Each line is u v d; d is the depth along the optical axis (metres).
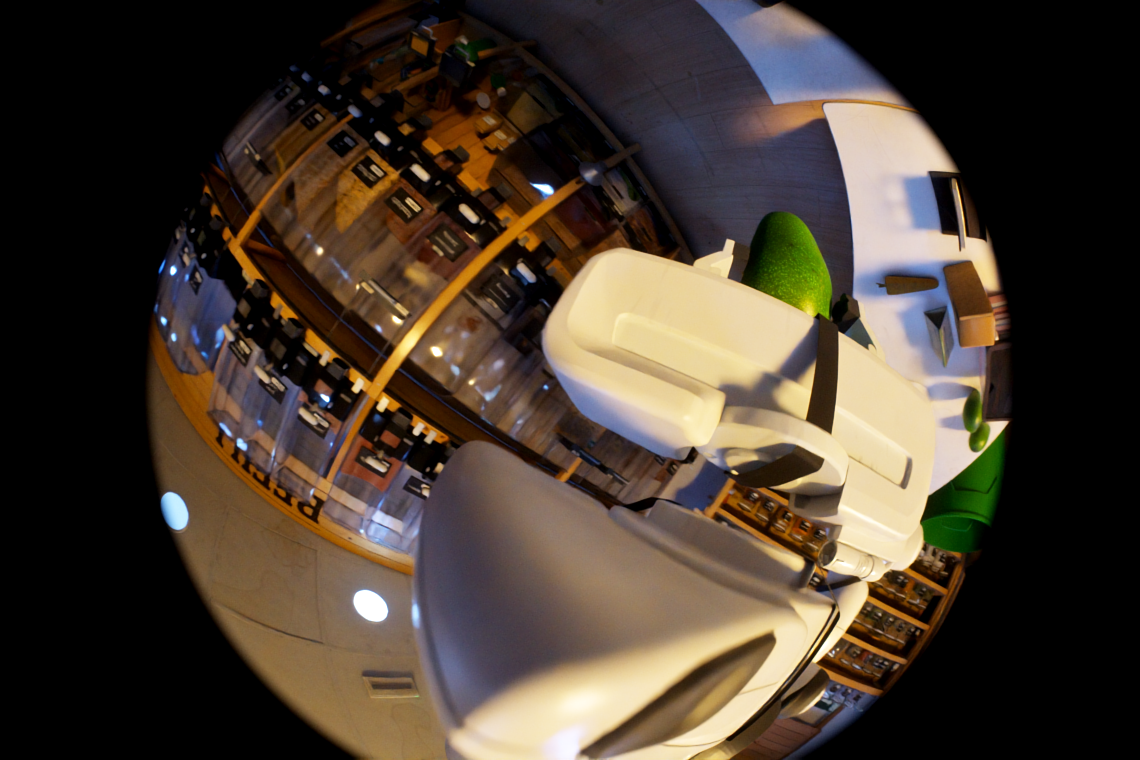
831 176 0.446
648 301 0.092
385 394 0.723
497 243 0.794
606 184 1.107
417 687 0.440
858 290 0.268
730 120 0.557
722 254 0.108
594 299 0.095
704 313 0.085
